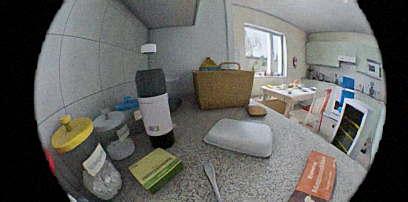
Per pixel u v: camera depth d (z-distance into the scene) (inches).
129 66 15.12
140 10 12.40
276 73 95.98
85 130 2.70
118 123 6.40
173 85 22.36
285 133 10.10
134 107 10.10
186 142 10.05
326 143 6.27
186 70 28.25
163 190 4.65
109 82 9.72
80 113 4.58
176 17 18.88
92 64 6.25
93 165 2.41
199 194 4.67
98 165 2.77
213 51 28.34
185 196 4.45
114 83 10.88
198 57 27.98
